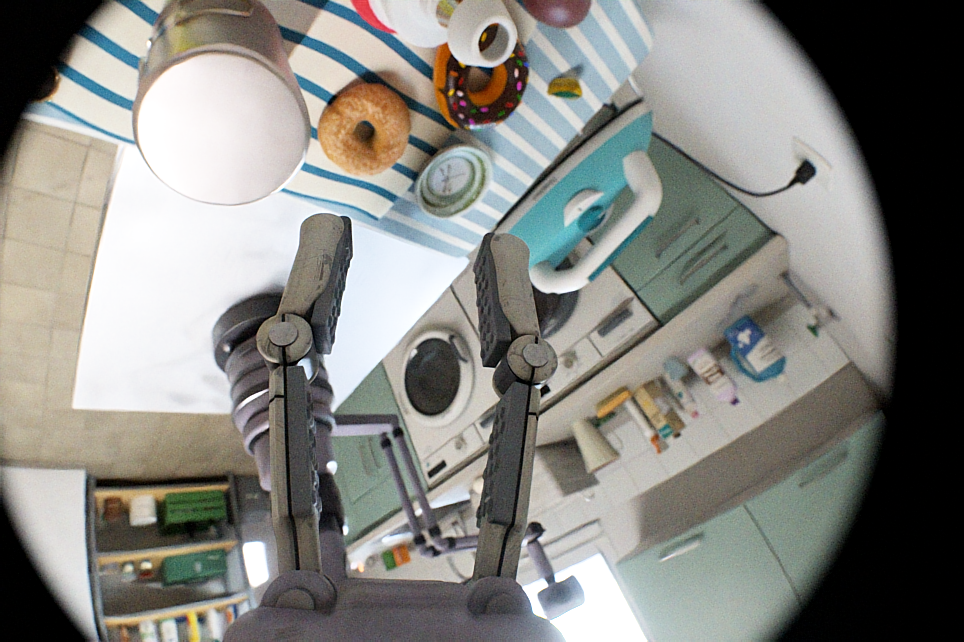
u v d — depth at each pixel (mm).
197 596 2478
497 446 86
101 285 531
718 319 1293
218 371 780
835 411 1285
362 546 2050
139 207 473
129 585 2248
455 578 2342
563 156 536
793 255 1074
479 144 449
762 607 1096
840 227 651
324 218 106
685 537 1316
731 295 1149
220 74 185
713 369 1465
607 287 1416
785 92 488
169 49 178
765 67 483
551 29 369
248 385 607
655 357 1330
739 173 961
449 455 1786
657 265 1305
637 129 495
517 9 341
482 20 175
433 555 708
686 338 1307
